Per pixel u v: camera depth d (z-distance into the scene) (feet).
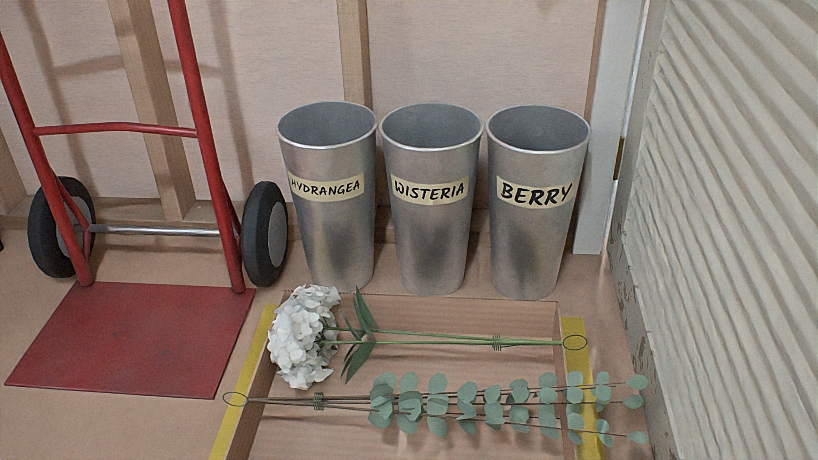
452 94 4.326
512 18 4.010
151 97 4.194
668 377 3.086
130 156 4.796
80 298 4.255
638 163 3.785
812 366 1.833
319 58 4.255
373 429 3.415
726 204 2.494
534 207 3.739
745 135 2.304
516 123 3.997
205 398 3.607
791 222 2.003
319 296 3.565
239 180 4.841
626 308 3.903
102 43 4.306
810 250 1.887
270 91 4.415
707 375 2.641
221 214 3.896
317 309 3.508
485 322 3.883
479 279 4.379
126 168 4.859
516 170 3.628
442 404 3.069
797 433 1.902
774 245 2.100
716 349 2.506
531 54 4.129
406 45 4.161
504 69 4.200
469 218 4.033
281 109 4.485
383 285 4.350
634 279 3.784
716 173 2.637
